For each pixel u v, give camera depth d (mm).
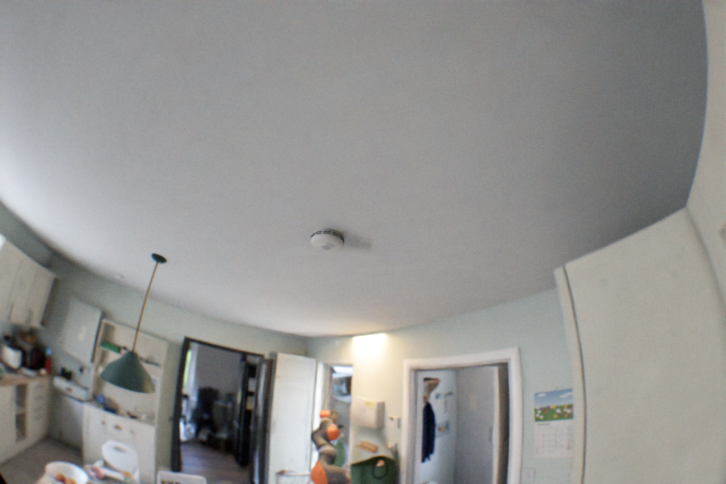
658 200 499
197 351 4800
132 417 1519
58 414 903
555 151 441
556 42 249
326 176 566
